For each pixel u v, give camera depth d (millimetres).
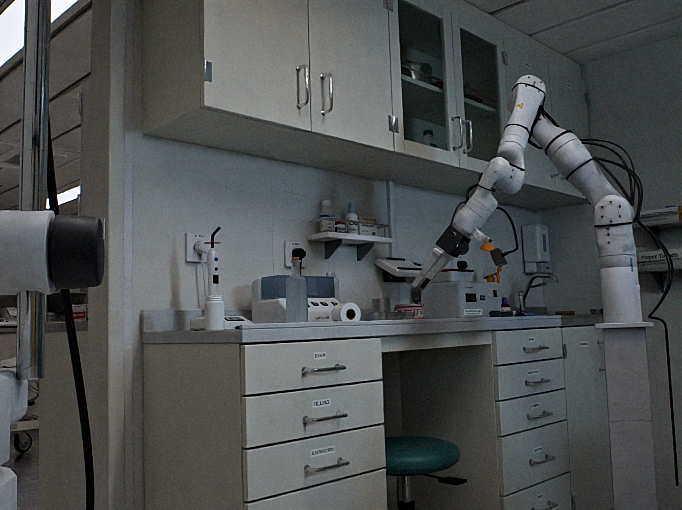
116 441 1729
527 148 2802
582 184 1823
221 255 2035
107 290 1761
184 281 1935
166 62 1808
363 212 2504
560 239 3348
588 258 3241
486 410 2232
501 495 2191
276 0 1876
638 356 1671
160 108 1816
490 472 2208
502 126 2676
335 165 2334
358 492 1706
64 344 2076
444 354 2364
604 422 2735
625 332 1686
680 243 2944
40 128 270
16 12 2519
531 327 2391
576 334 2632
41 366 262
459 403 2309
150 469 1755
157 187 1903
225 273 2039
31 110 269
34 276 256
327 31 2011
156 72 1843
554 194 3012
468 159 2479
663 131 3020
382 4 2211
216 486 1546
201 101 1679
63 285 264
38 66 272
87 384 1950
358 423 1731
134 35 1896
